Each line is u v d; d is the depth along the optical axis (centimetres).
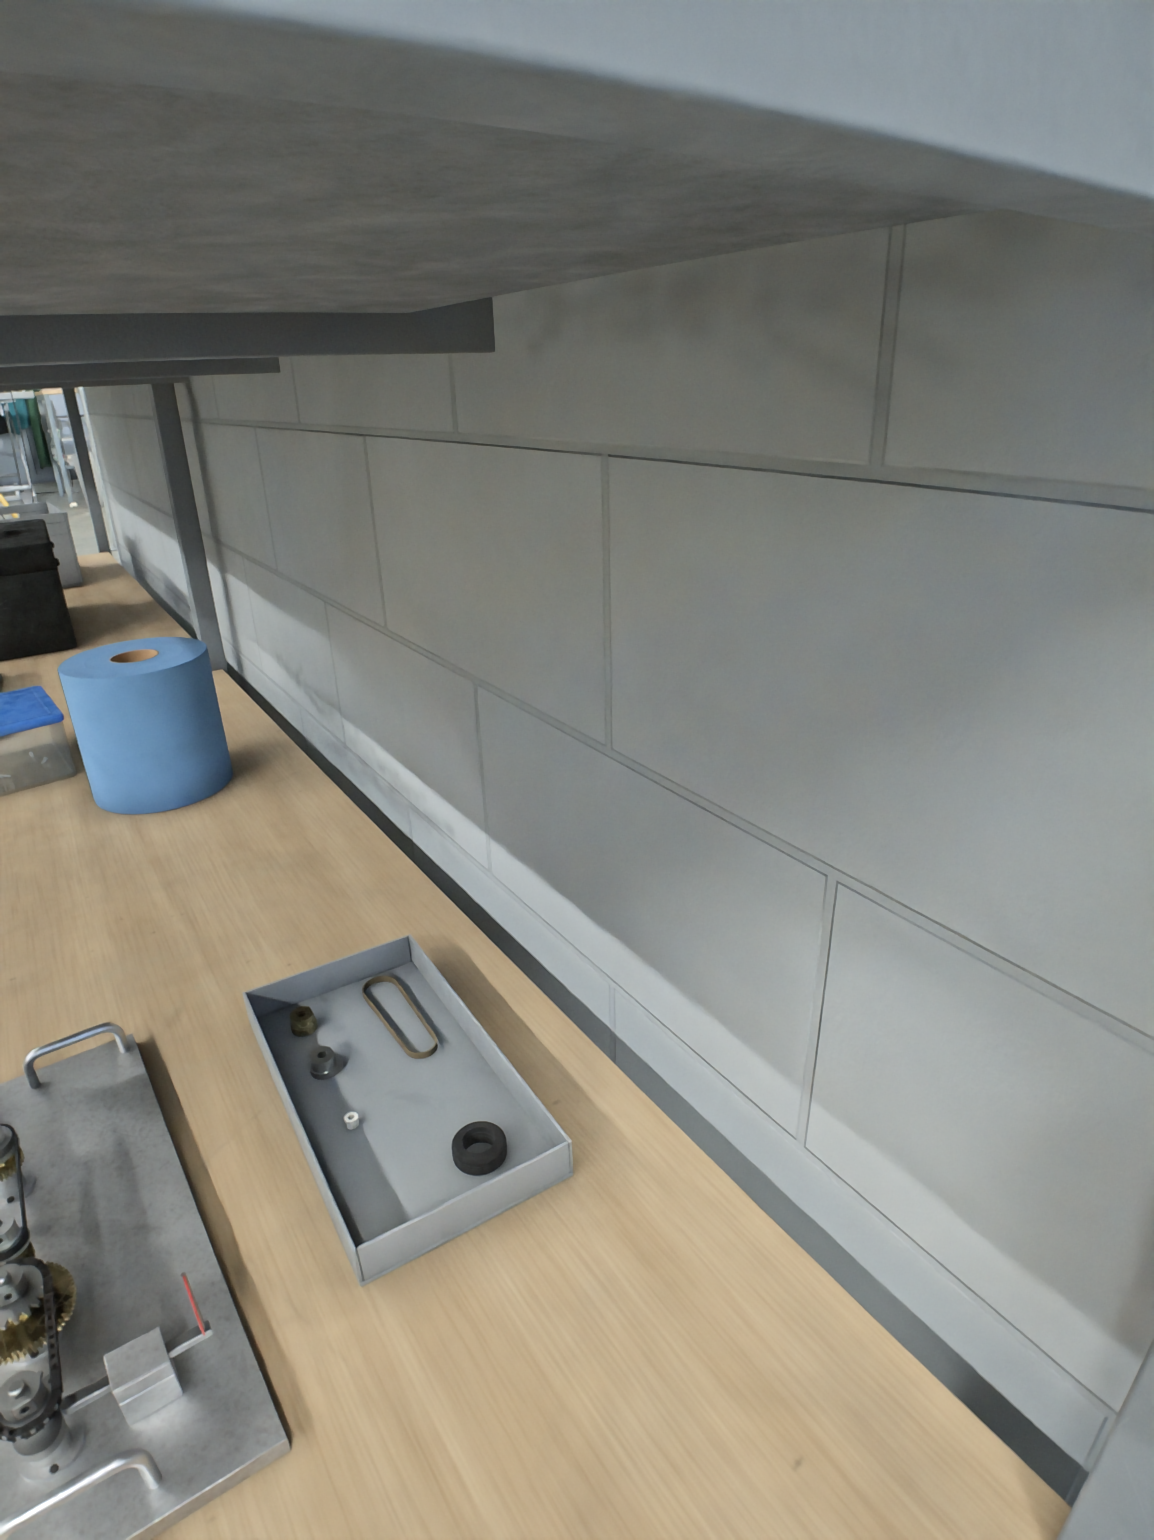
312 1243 56.6
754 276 44.0
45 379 69.8
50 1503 38.7
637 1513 42.0
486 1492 43.0
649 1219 57.8
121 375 72.7
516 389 65.4
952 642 40.0
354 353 43.8
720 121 5.6
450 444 76.6
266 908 93.8
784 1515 41.7
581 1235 56.8
